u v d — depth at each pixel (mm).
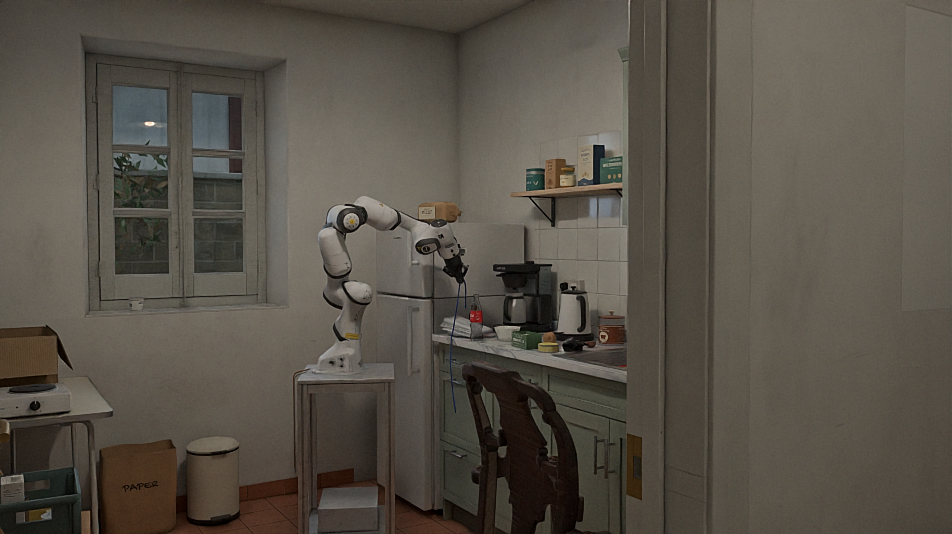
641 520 1168
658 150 1109
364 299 3358
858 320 1235
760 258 1112
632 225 1173
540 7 4105
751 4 1063
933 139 1329
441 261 3934
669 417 1117
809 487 1182
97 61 4016
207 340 4088
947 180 1354
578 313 3592
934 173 1333
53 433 3732
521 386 1874
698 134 1063
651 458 1131
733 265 1060
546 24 4065
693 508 1082
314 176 4364
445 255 3591
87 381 3558
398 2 4178
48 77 3684
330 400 4444
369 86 4520
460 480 3742
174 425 4014
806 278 1166
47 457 3721
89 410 2949
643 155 1151
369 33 4512
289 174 4290
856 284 1230
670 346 1113
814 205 1171
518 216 4306
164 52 4050
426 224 3615
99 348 3825
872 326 1254
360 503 3395
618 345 3447
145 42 3901
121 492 3640
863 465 1251
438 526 3827
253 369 4215
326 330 4422
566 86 3935
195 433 4068
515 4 4217
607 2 3668
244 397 4194
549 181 3854
